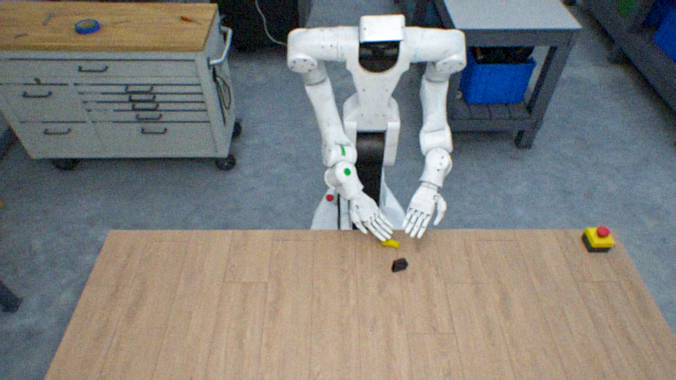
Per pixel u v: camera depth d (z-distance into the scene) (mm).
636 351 1325
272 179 2931
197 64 2371
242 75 3768
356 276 1481
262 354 1295
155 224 2654
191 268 1491
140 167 2983
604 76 3859
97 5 2574
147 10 2547
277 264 1508
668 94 3307
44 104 2537
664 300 2373
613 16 3988
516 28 2540
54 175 2916
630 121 3430
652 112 3514
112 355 1286
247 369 1265
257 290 1438
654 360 1308
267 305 1402
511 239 1600
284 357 1290
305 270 1494
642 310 1418
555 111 3502
